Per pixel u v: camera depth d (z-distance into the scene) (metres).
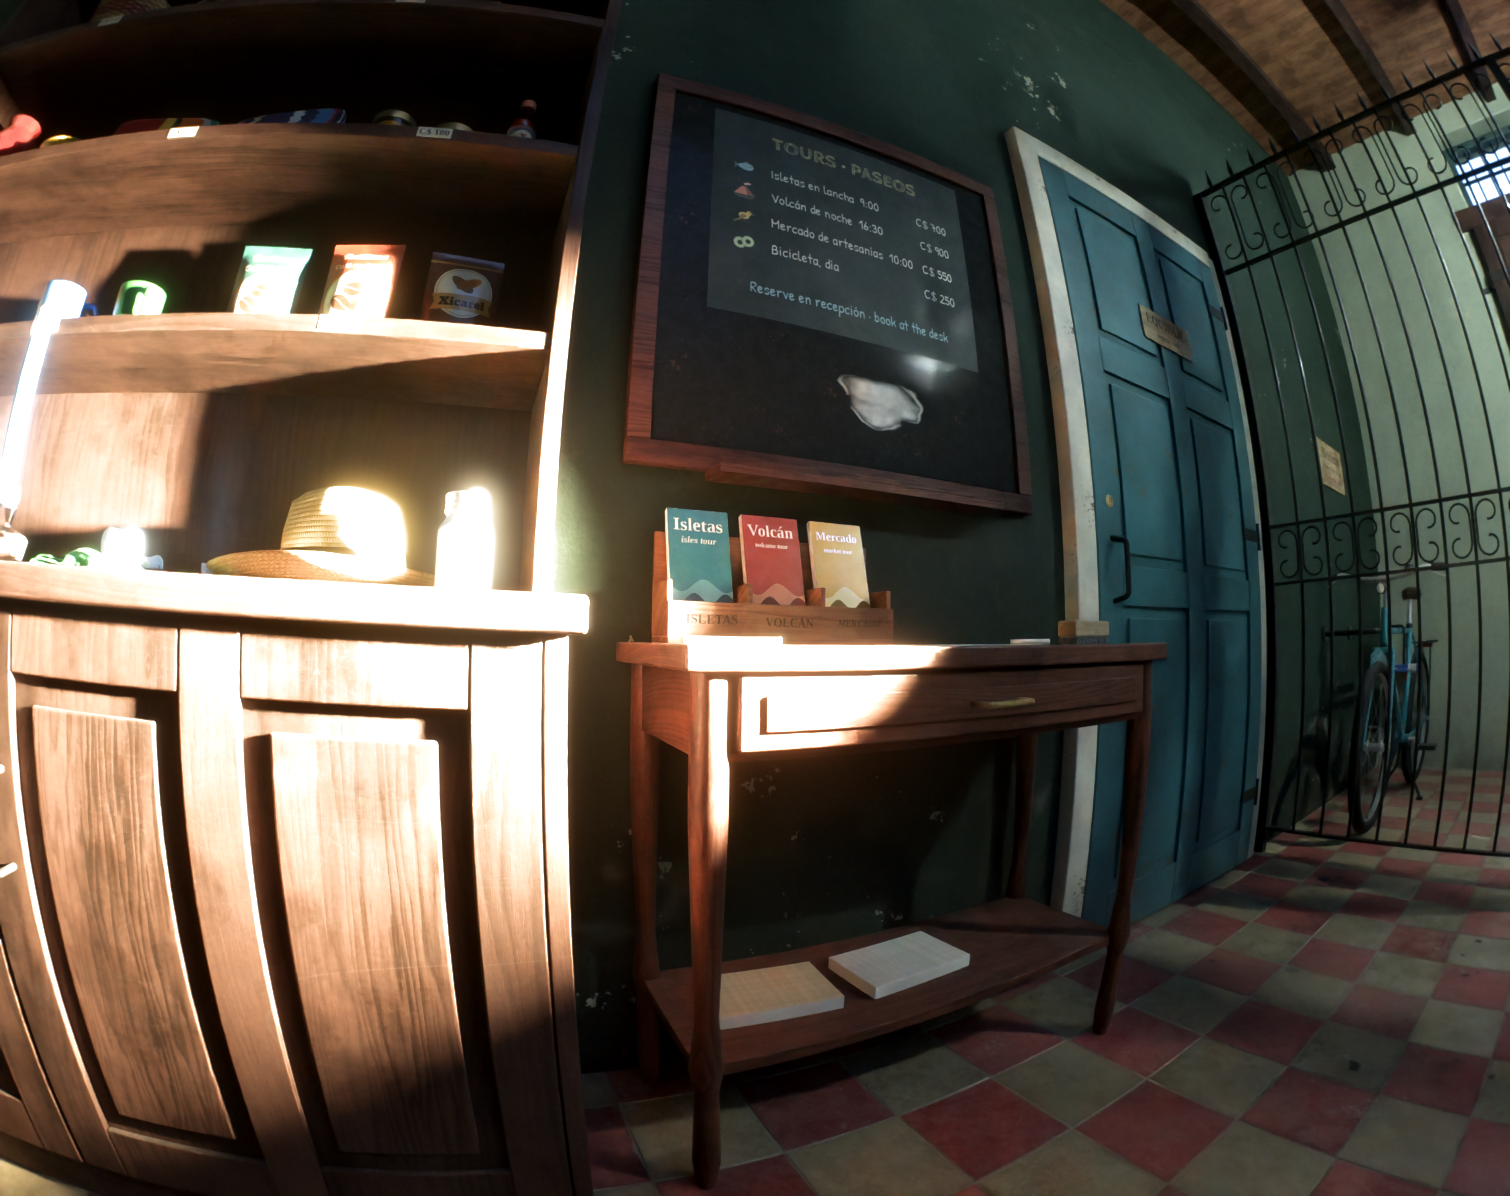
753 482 1.102
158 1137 0.349
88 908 0.373
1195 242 1.946
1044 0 1.843
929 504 1.232
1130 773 1.005
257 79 0.767
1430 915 0.915
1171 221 1.885
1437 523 2.234
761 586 1.049
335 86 0.849
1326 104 2.137
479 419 0.955
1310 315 2.496
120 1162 0.307
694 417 1.088
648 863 0.952
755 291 1.153
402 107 0.922
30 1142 0.245
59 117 0.612
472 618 0.538
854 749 0.791
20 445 0.415
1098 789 1.356
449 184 0.824
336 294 0.744
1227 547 1.683
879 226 1.285
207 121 0.674
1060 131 1.667
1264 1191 0.417
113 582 0.410
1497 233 1.534
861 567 1.133
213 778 0.449
